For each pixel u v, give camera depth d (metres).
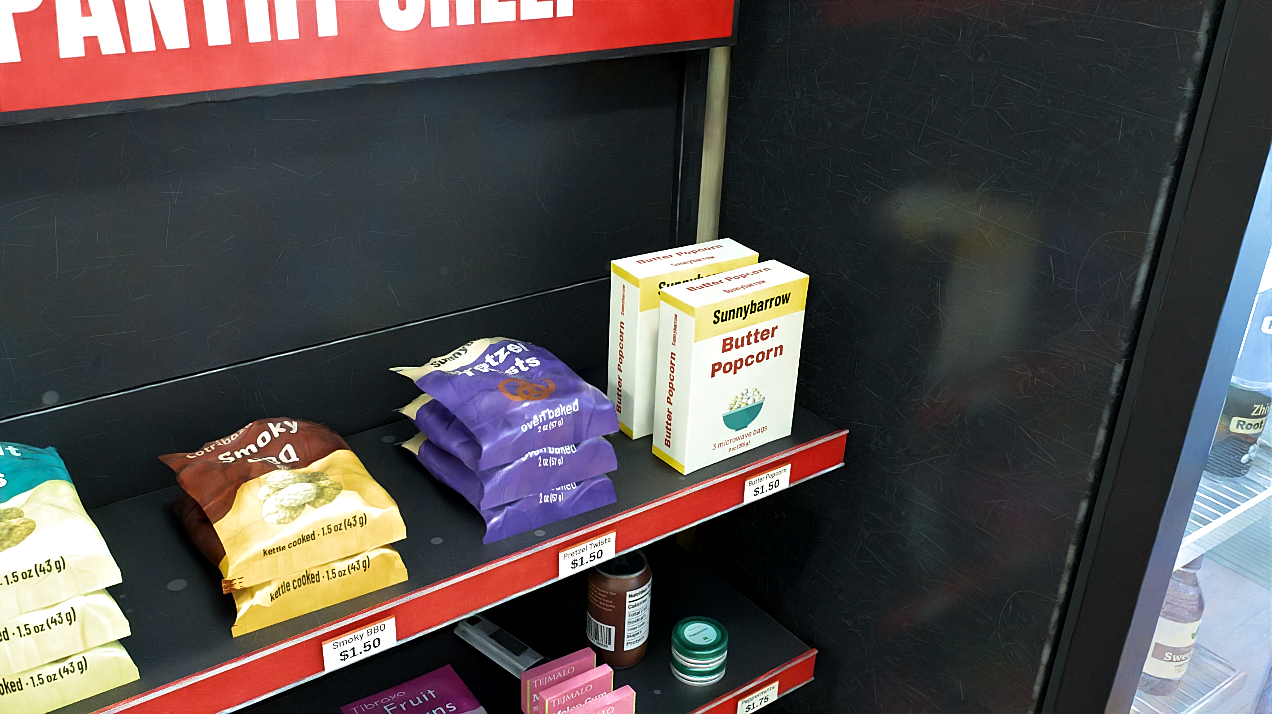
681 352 0.984
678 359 0.990
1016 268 0.969
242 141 0.906
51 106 0.768
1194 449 0.899
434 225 1.040
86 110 0.783
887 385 1.123
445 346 1.098
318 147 0.946
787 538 1.308
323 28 0.859
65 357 0.887
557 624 1.254
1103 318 0.913
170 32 0.795
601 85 1.091
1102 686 0.998
